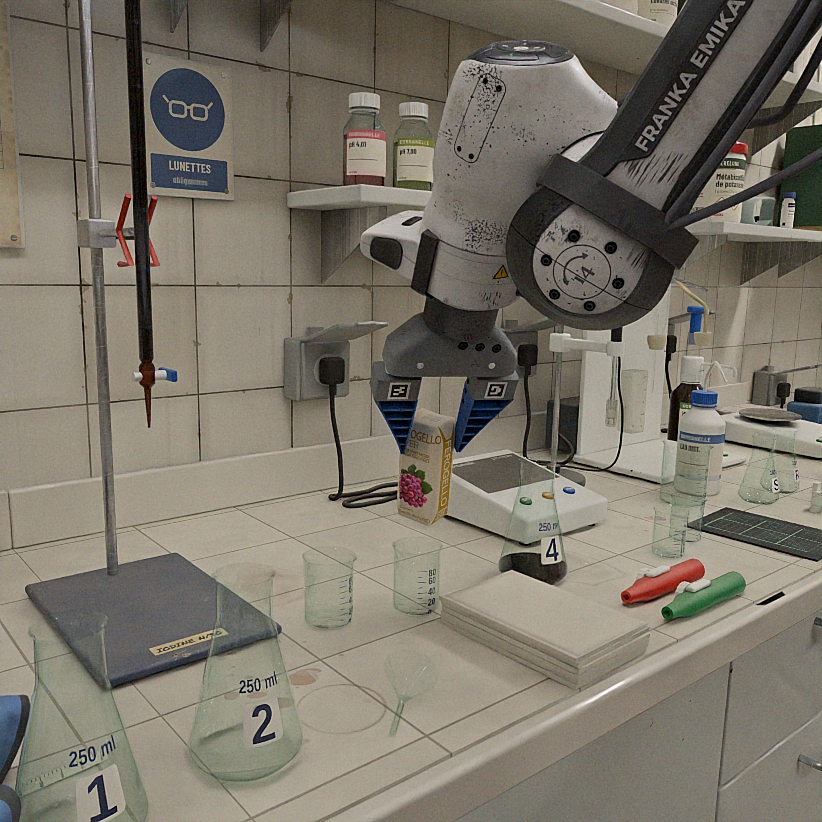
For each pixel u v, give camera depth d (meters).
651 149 0.415
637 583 0.855
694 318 1.616
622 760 0.775
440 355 0.642
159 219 1.048
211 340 1.120
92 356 1.018
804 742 1.070
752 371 2.137
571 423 1.470
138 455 1.077
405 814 0.533
